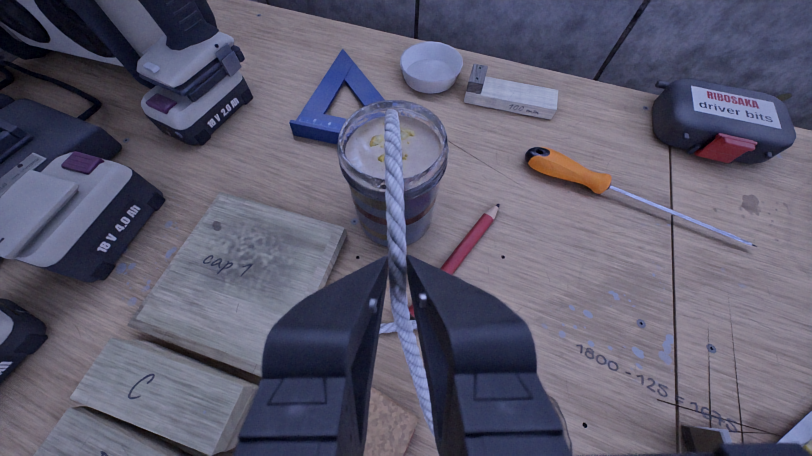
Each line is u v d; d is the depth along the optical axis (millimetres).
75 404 256
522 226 331
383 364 269
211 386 226
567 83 438
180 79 334
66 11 351
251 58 468
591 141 387
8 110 356
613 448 240
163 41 348
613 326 283
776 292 297
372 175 229
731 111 353
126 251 320
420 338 115
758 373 264
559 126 399
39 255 253
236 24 510
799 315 286
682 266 309
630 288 299
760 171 364
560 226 331
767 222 332
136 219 321
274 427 59
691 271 307
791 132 338
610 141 387
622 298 295
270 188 356
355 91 420
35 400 257
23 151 324
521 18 655
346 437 68
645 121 403
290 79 445
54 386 262
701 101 361
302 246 298
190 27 334
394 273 133
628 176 362
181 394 224
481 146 384
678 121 356
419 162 234
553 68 717
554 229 329
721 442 211
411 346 155
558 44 670
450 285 99
